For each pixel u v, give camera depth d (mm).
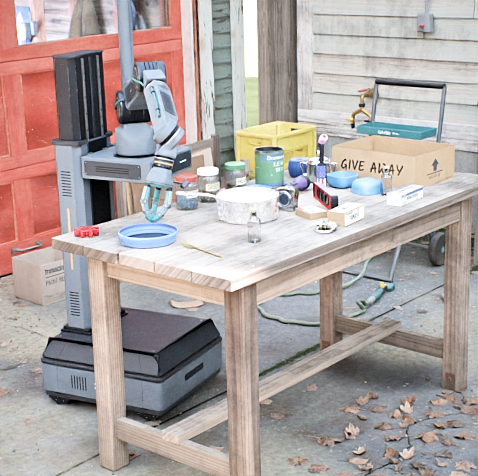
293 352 4720
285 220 3652
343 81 6762
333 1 6683
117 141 4053
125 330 4286
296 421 4075
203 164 6391
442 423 4011
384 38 6518
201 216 3732
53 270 5386
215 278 3100
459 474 3630
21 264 5429
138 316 4433
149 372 4036
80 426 4089
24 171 5833
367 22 6564
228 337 3260
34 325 5131
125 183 5983
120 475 3721
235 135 6859
